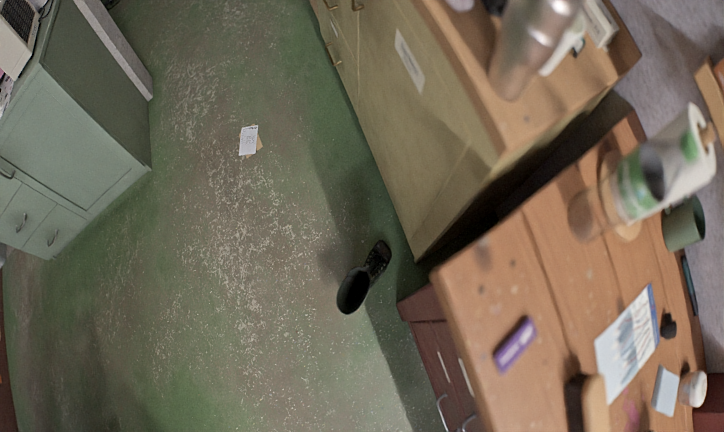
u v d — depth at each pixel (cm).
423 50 53.3
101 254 123.0
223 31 154.4
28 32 46.5
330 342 117.1
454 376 67.0
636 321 35.2
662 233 39.0
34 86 53.1
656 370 32.8
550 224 39.4
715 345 28.8
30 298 112.9
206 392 110.4
